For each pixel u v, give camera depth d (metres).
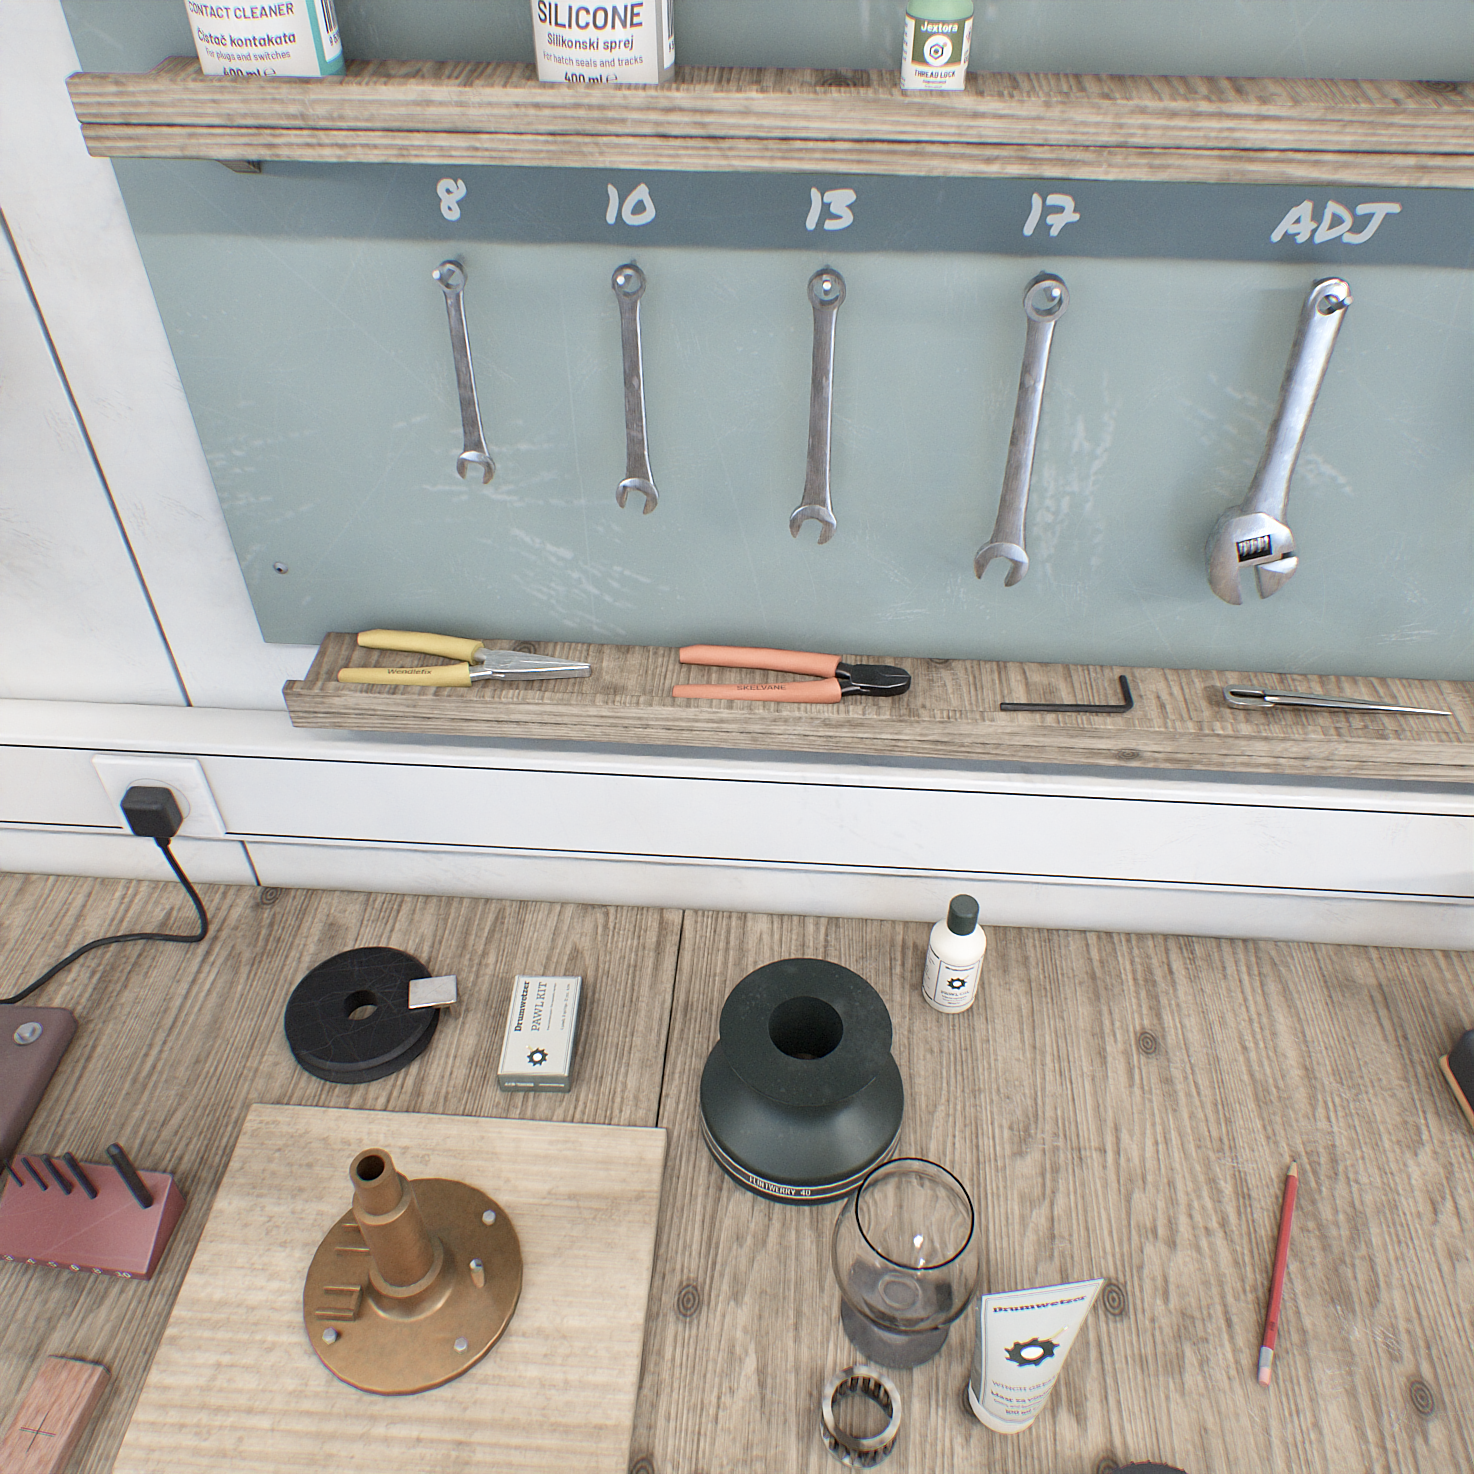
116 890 1.174
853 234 0.721
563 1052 1.021
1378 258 0.709
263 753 1.003
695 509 0.851
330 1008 1.055
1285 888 1.025
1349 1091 1.022
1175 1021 1.070
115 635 0.991
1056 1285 0.745
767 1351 0.878
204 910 1.103
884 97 0.571
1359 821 0.970
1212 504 0.821
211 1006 1.083
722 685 0.879
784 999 0.950
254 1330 0.871
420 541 0.884
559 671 0.894
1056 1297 0.751
